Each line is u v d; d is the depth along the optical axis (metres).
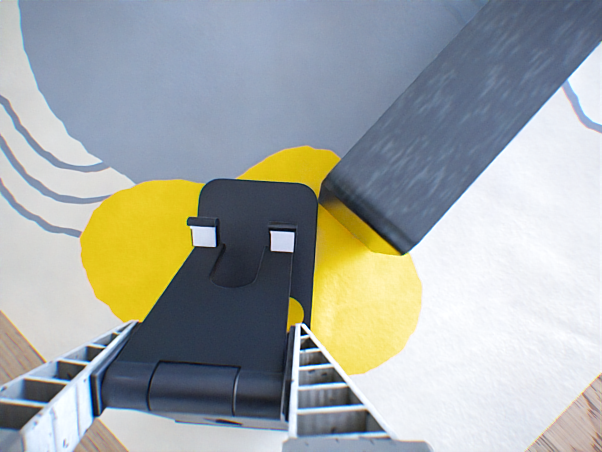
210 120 0.229
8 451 0.077
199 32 0.232
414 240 0.141
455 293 0.219
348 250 0.222
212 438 0.216
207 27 0.233
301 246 0.218
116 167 0.228
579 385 0.214
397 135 0.143
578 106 0.224
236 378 0.113
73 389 0.100
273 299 0.146
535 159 0.223
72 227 0.226
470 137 0.142
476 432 0.213
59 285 0.224
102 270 0.224
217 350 0.121
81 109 0.231
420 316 0.218
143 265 0.224
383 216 0.142
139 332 0.126
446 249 0.220
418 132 0.143
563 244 0.219
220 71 0.231
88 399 0.107
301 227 0.218
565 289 0.217
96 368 0.110
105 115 0.230
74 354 0.116
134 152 0.228
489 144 0.142
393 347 0.217
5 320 0.224
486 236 0.220
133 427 0.218
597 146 0.222
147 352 0.119
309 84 0.229
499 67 0.144
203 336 0.126
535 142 0.223
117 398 0.109
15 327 0.224
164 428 0.217
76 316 0.223
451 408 0.214
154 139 0.229
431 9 0.230
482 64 0.144
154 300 0.222
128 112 0.230
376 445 0.077
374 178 0.142
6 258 0.226
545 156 0.223
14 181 0.229
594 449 0.212
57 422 0.093
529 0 0.145
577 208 0.220
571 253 0.219
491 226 0.221
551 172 0.222
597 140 0.223
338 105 0.227
